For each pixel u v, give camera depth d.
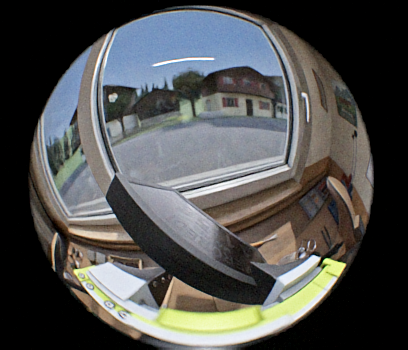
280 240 0.316
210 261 0.070
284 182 0.474
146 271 0.058
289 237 0.309
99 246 0.320
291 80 0.174
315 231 0.255
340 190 0.083
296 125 0.298
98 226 0.357
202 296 0.204
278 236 0.334
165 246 0.071
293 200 0.435
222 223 0.368
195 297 0.201
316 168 0.456
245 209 0.399
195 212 0.195
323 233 0.205
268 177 0.387
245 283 0.055
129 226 0.078
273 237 0.333
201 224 0.153
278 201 0.397
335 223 0.177
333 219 0.210
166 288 0.058
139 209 0.079
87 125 0.140
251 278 0.064
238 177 0.397
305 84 0.140
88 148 0.175
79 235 0.267
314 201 0.382
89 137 0.162
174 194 0.211
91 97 0.100
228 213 0.398
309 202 0.397
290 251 0.257
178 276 0.065
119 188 0.085
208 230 0.147
